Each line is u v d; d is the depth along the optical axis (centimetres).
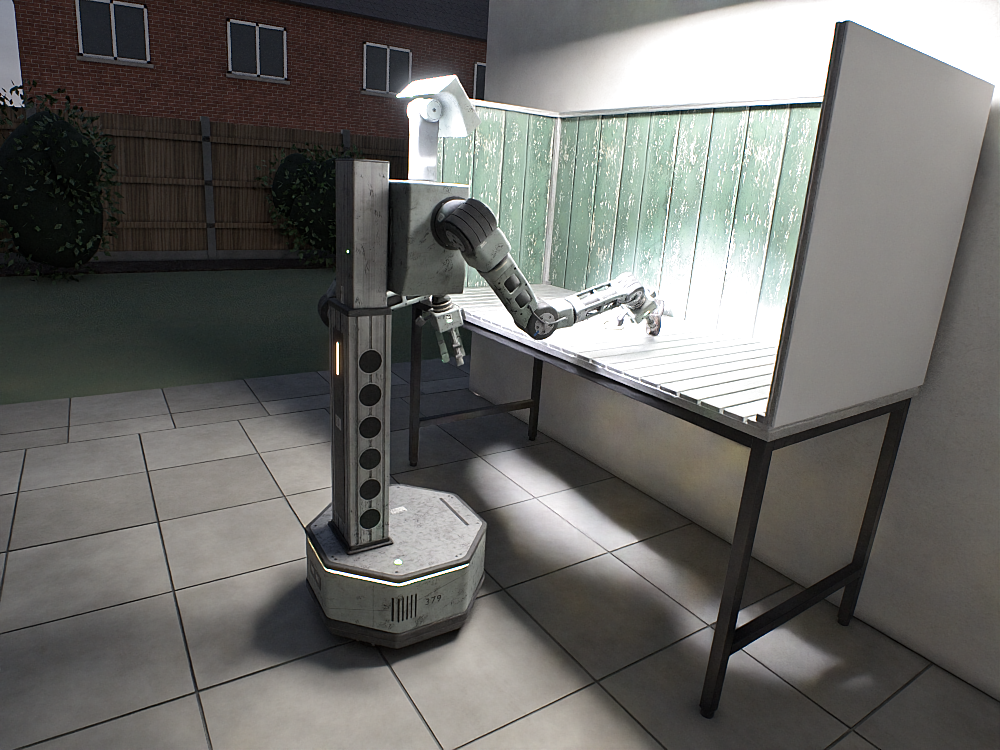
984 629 164.2
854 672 170.8
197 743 136.6
